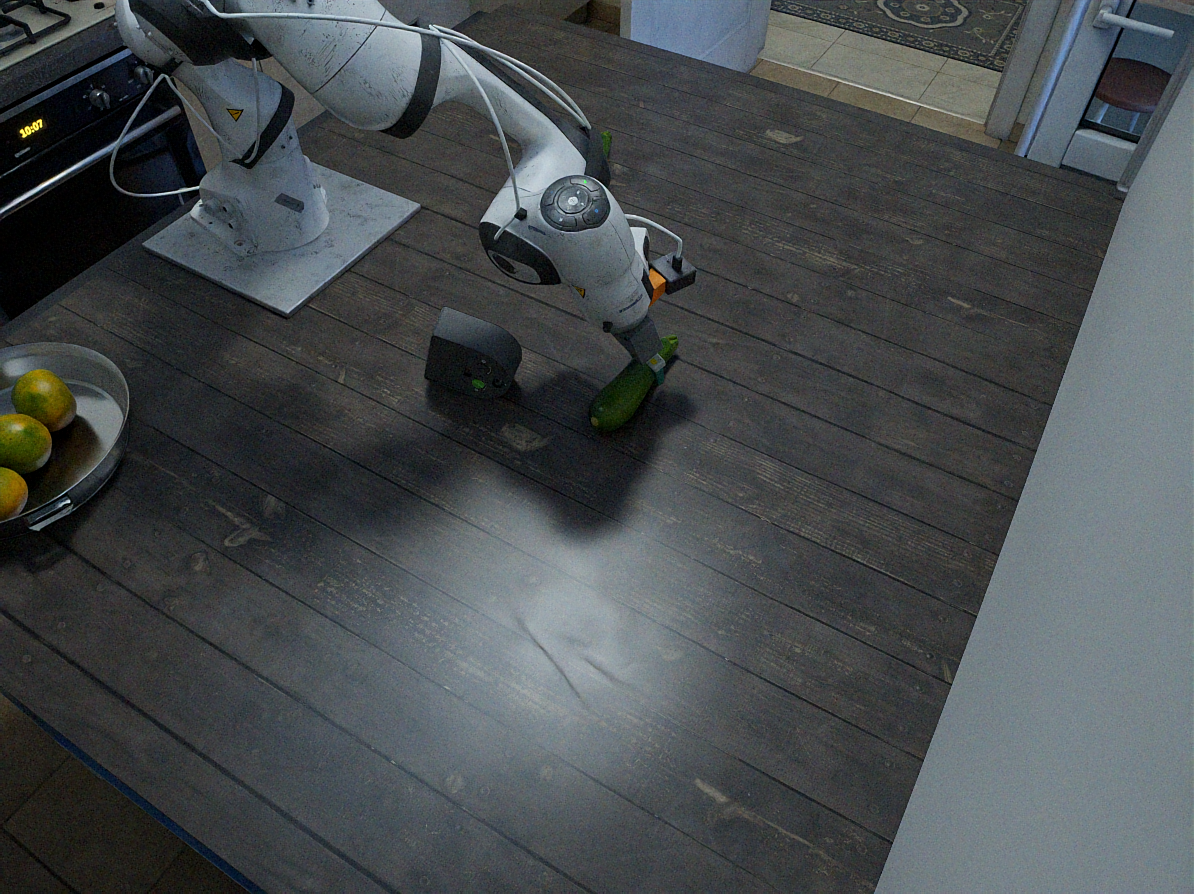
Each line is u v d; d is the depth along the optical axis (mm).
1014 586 831
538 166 984
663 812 853
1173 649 357
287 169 1302
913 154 1587
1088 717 427
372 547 1042
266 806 851
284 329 1275
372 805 853
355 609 989
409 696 925
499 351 1135
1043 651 589
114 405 1171
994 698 680
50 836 1689
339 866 817
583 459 1130
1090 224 1463
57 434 1138
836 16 3937
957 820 608
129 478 1101
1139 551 471
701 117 1655
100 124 1957
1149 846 295
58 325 1276
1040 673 568
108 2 1961
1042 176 1551
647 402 1194
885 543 1054
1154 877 281
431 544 1046
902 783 873
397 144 1584
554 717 913
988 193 1514
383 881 810
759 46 3683
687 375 1227
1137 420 624
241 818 843
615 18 3835
